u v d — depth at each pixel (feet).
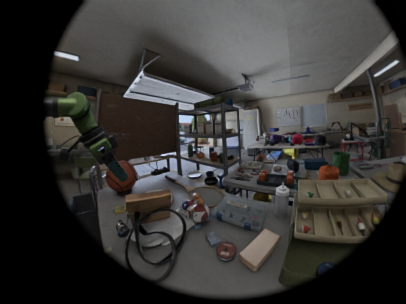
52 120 3.301
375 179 1.250
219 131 4.226
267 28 4.545
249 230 1.183
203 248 0.882
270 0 3.023
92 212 1.335
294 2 2.923
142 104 3.162
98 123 1.959
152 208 1.152
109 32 3.145
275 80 11.208
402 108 5.200
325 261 0.440
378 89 8.315
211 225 1.312
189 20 3.903
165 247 0.804
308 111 15.148
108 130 2.181
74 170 3.825
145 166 9.444
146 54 5.599
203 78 10.219
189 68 8.161
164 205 1.281
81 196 1.626
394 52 3.175
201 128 4.724
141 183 2.414
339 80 9.973
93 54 3.929
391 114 3.714
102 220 0.837
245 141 18.605
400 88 4.999
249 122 18.481
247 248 0.807
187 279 0.457
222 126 3.860
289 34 4.782
